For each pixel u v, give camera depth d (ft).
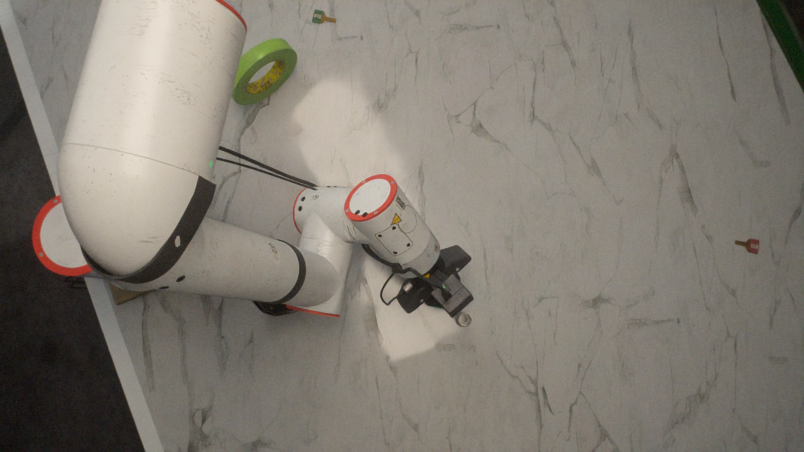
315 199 2.695
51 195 5.600
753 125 3.379
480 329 3.217
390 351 3.197
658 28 3.445
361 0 3.444
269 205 3.288
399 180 3.314
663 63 3.419
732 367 3.206
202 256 1.656
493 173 3.325
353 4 3.441
